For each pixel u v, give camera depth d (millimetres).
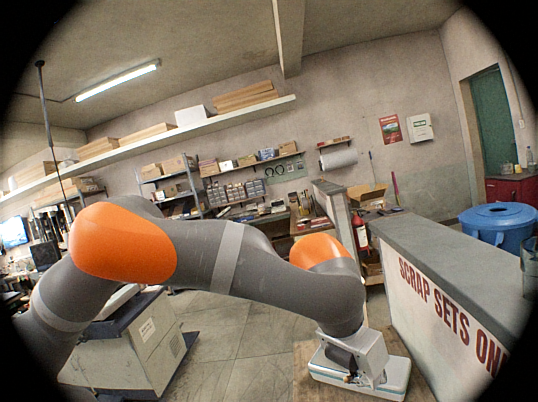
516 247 1430
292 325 2233
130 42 2040
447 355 466
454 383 438
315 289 385
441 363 500
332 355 503
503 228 1444
